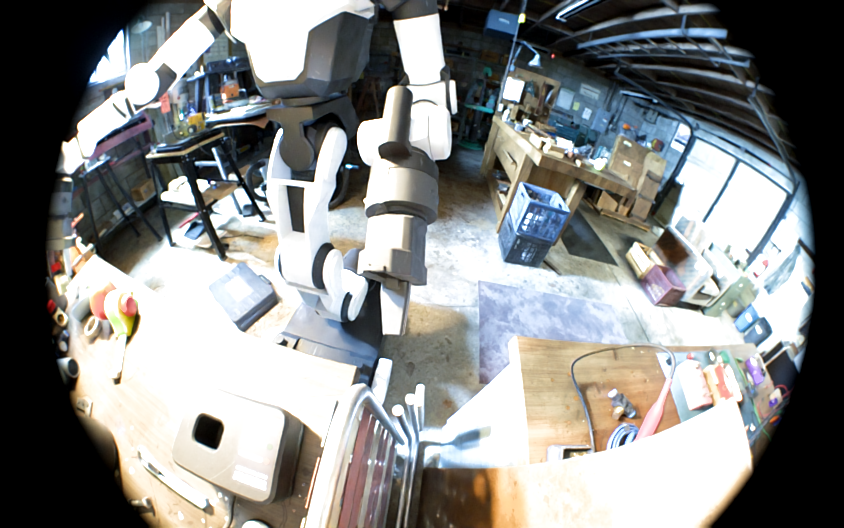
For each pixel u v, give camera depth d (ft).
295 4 0.699
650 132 12.776
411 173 0.804
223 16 0.728
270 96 1.231
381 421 1.223
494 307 4.747
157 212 5.265
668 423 0.904
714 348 1.406
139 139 4.070
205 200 3.853
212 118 3.803
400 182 0.789
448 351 3.876
